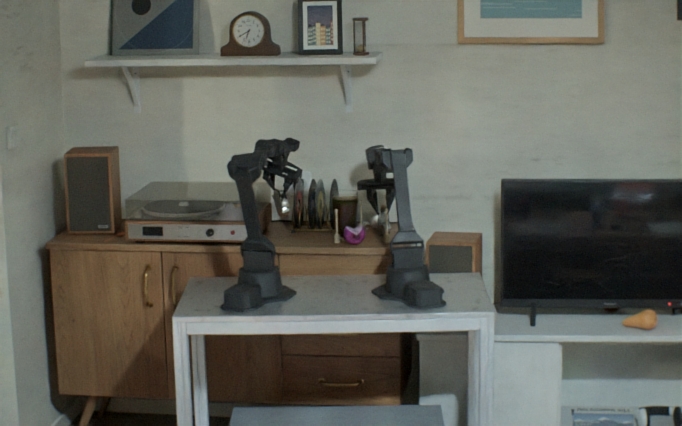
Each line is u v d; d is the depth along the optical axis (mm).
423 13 4983
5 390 4736
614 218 4752
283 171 4640
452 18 4971
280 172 4637
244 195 4278
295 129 5114
